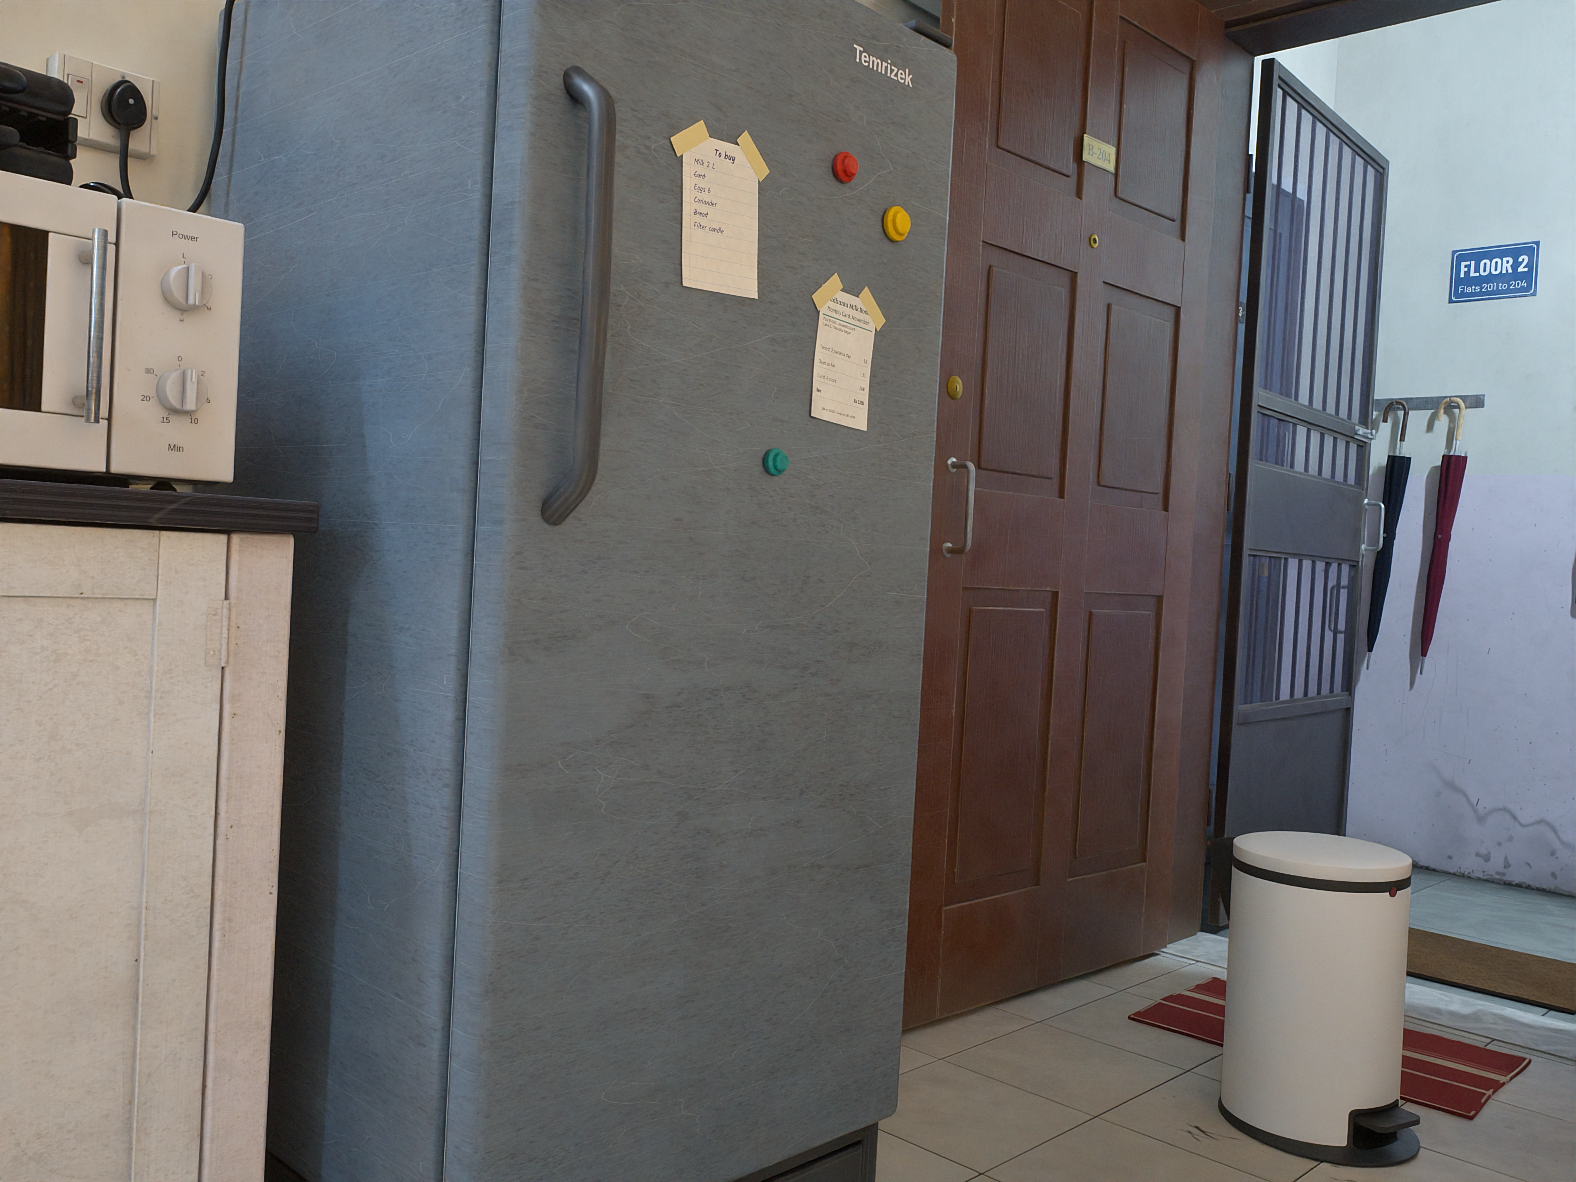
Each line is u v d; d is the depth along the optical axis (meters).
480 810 1.160
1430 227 4.102
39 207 1.142
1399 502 4.111
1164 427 2.868
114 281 1.198
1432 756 4.064
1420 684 4.093
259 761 1.244
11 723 1.101
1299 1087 1.979
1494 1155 2.004
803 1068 1.462
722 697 1.343
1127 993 2.691
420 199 1.251
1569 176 3.842
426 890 1.217
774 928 1.416
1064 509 2.612
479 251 1.187
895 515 1.523
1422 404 4.104
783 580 1.397
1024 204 2.470
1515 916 3.532
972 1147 1.931
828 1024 1.488
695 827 1.326
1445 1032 2.559
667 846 1.300
